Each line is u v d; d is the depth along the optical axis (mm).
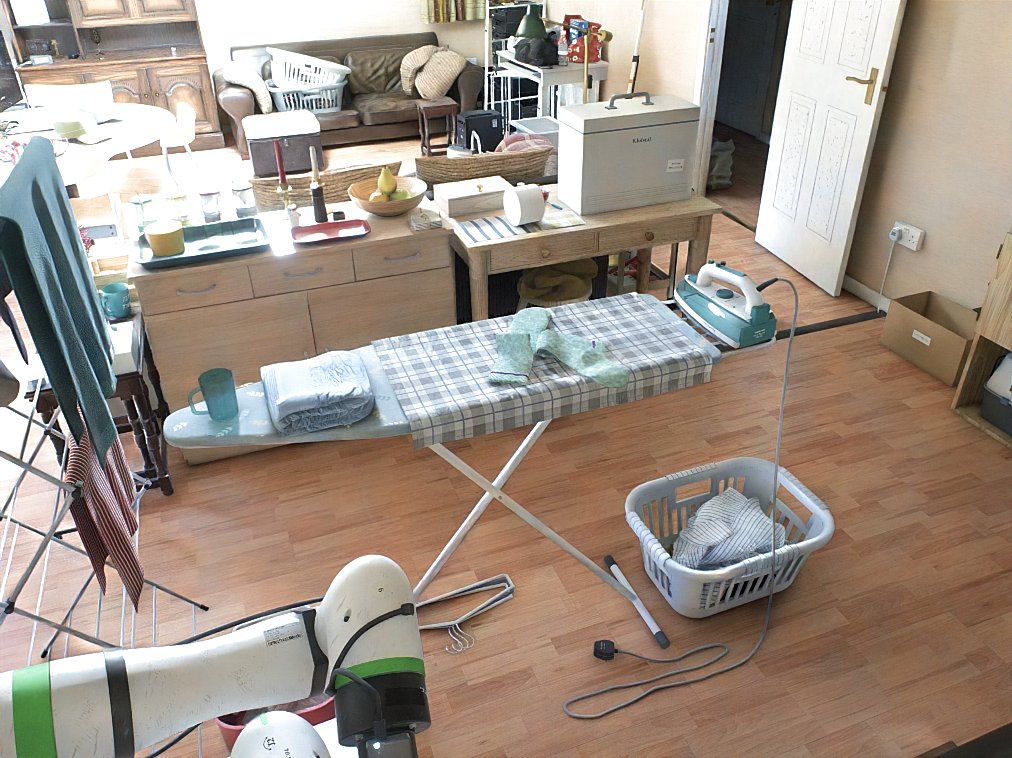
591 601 2293
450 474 2801
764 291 4007
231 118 6434
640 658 2121
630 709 1991
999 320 2785
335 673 816
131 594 1608
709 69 4773
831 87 3706
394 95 6626
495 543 2503
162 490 2701
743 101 6453
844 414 3073
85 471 1454
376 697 773
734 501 2313
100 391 1423
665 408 3130
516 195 2728
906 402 3136
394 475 2802
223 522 2608
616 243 2900
